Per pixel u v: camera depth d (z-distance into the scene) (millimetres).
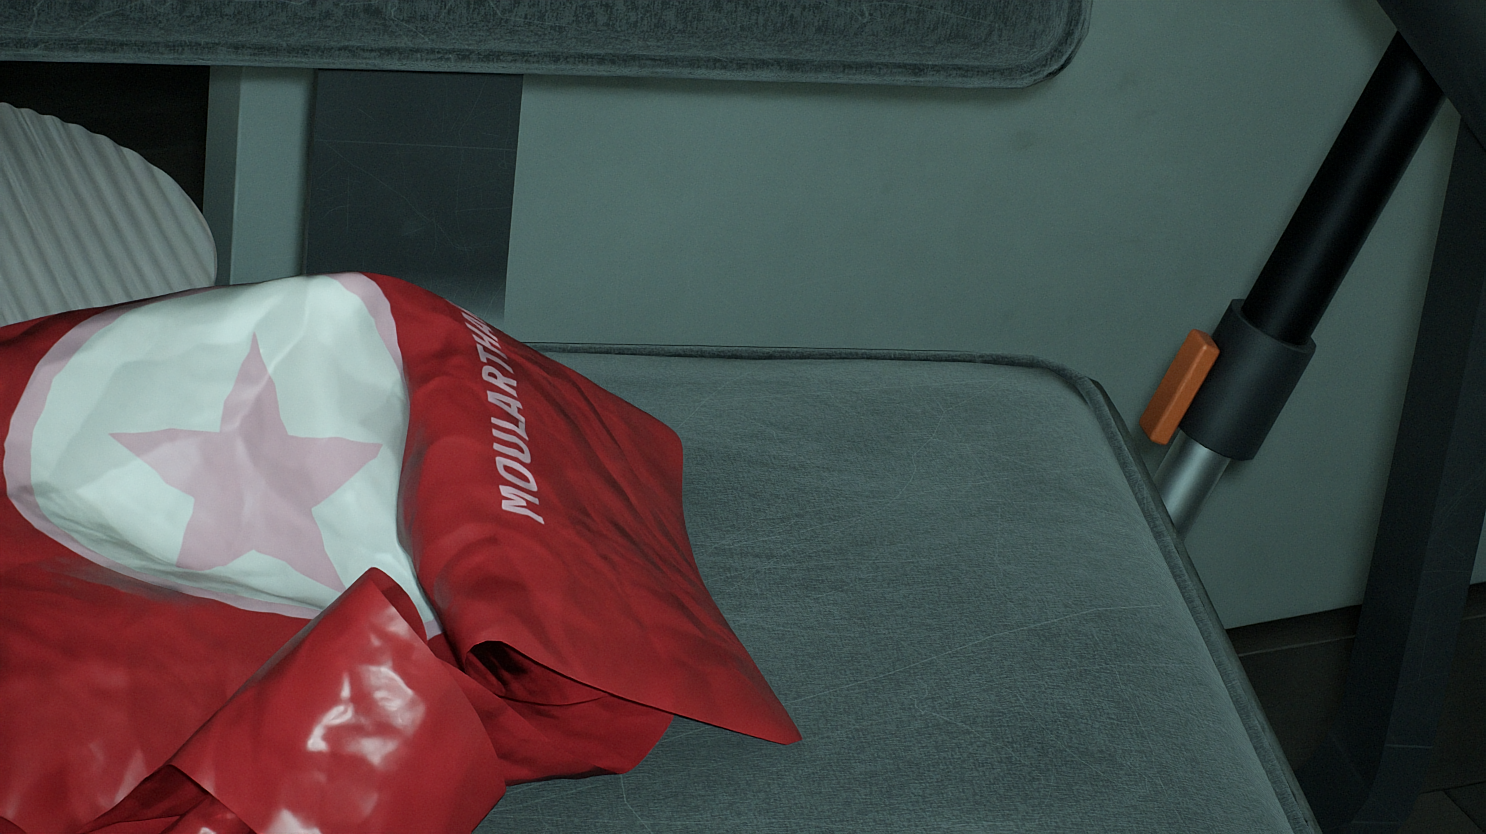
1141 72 1910
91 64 2613
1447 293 1169
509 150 1389
